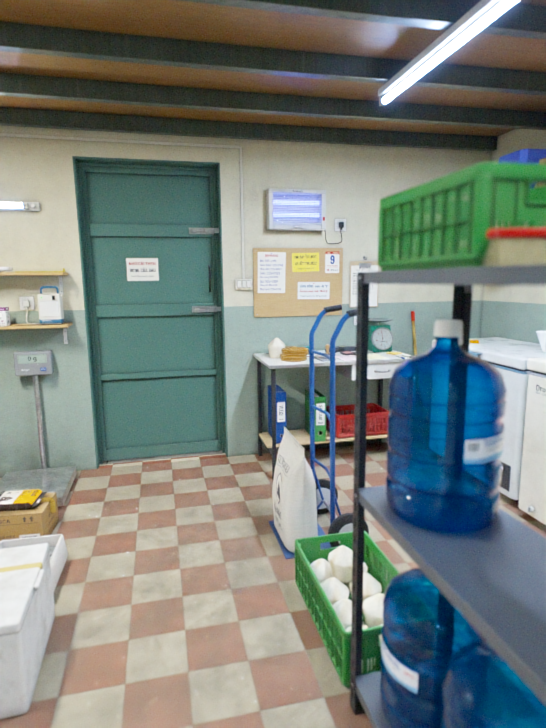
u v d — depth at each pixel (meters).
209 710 1.499
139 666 1.672
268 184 3.365
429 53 1.995
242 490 3.041
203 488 3.077
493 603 0.897
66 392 3.293
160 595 2.042
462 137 3.564
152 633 1.825
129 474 3.316
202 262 3.492
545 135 3.193
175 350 3.551
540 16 1.898
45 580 1.796
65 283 3.181
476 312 3.888
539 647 0.791
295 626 1.853
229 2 1.669
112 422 3.535
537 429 2.489
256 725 1.448
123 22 1.968
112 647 1.759
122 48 2.062
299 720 1.462
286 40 2.125
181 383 3.601
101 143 3.095
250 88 2.648
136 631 1.836
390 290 3.694
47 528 2.489
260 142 3.308
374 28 2.036
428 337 3.830
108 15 1.916
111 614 1.932
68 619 1.908
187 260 3.467
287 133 3.285
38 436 3.233
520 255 0.815
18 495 2.513
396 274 1.090
